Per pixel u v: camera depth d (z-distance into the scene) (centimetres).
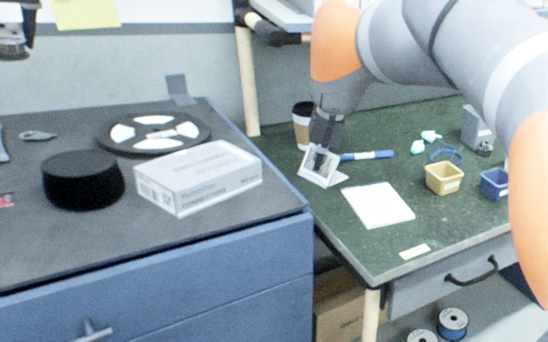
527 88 48.8
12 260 73.2
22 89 103.6
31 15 71.8
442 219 110.7
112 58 109.3
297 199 93.0
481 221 112.2
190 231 82.2
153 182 83.8
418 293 108.0
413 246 101.6
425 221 109.1
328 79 99.8
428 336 163.0
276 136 129.6
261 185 95.0
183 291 84.1
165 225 82.6
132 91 114.1
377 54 81.3
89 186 80.7
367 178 119.8
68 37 103.8
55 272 72.3
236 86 126.5
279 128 133.3
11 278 70.7
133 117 105.2
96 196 81.8
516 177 41.2
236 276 88.9
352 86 101.4
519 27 55.2
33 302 71.5
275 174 98.7
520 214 38.3
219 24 117.9
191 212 85.5
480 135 137.7
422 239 103.8
